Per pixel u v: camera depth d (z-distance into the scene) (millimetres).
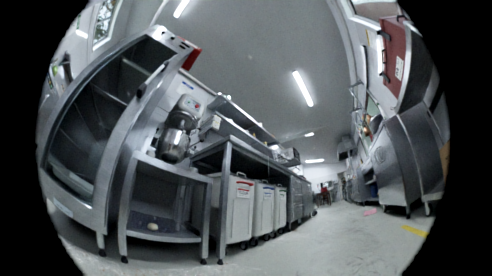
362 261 152
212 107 1710
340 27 895
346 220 1033
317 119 3540
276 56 2010
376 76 805
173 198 968
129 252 232
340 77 1892
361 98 1674
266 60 2158
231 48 2011
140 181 776
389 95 674
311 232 1022
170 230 497
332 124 3521
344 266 203
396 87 283
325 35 1224
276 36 1593
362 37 595
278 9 1076
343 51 1324
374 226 419
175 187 1029
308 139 4932
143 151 882
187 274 281
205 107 1668
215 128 1286
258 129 2157
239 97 3464
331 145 4921
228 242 616
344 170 6391
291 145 5892
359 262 160
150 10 880
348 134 3720
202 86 1726
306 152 6356
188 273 292
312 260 398
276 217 1137
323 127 3754
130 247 281
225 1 1039
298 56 1861
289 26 1332
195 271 328
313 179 7862
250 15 1283
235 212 756
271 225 996
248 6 1117
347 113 2790
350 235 531
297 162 2924
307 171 8476
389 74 303
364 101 1499
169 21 1297
